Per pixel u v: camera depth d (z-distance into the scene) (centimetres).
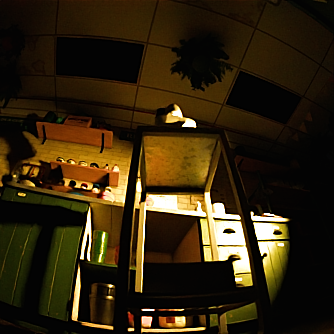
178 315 69.7
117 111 285.8
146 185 113.3
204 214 141.6
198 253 128.2
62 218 114.0
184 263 54.9
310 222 262.5
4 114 261.5
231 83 255.8
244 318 96.8
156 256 185.1
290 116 290.0
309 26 180.2
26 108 264.1
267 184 230.8
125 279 43.9
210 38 193.5
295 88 253.8
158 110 149.2
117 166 251.4
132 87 259.2
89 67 231.2
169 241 170.1
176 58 231.1
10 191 112.7
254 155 348.2
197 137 86.6
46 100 259.8
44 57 210.5
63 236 106.6
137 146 76.9
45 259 93.6
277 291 112.7
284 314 106.6
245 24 193.1
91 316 93.7
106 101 272.4
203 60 195.9
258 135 322.0
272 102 274.0
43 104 264.1
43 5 157.1
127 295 41.7
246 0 169.6
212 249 91.3
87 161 244.0
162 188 115.5
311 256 180.3
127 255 48.3
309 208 233.4
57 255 97.7
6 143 224.5
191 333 91.7
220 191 264.7
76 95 260.5
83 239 114.2
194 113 292.6
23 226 101.1
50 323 75.1
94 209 132.4
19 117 263.7
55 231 106.9
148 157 98.1
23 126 240.7
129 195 61.3
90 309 96.9
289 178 325.4
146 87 260.1
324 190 279.3
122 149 274.0
